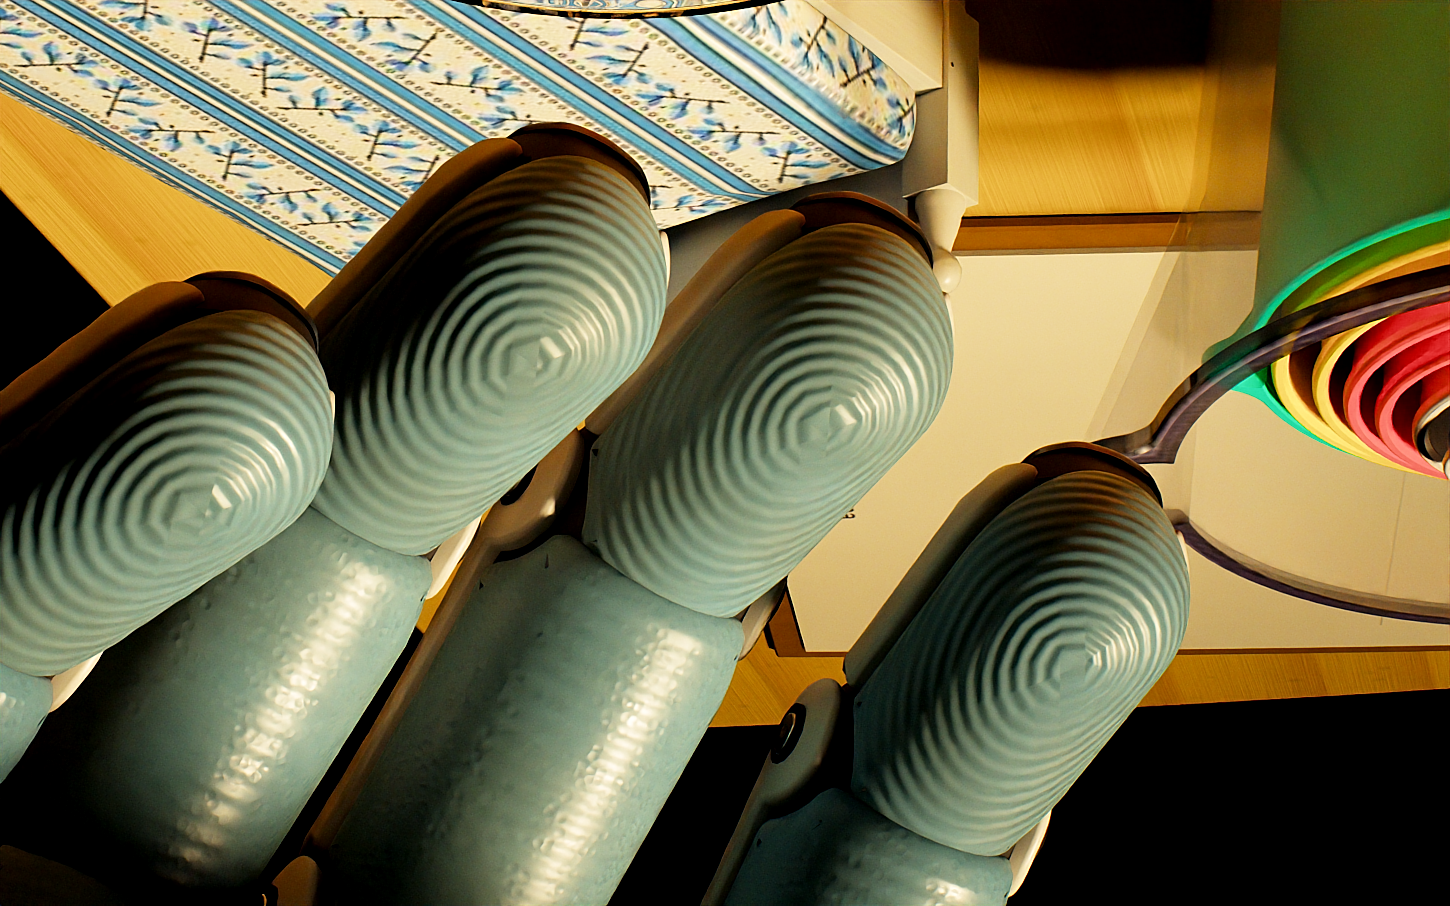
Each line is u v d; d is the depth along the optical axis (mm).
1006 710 175
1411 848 3764
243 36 467
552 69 468
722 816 2707
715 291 175
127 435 147
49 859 169
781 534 177
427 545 171
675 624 179
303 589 169
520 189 162
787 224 175
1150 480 181
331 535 169
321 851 188
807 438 172
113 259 650
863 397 170
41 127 605
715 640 181
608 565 180
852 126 478
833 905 180
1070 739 176
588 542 180
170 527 148
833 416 171
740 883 184
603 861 182
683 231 518
